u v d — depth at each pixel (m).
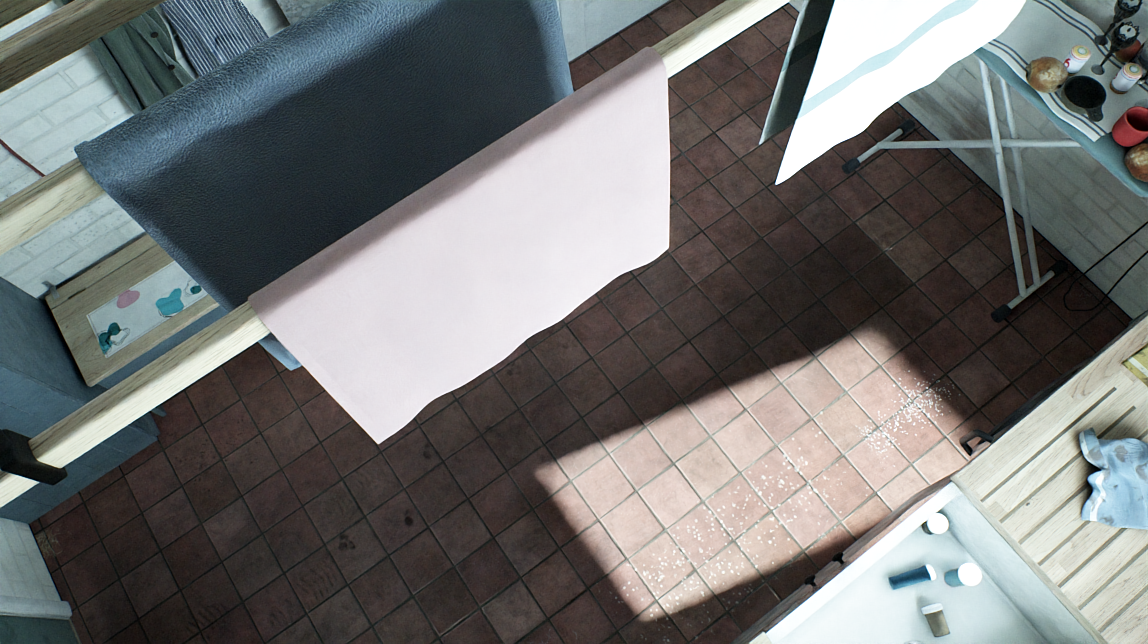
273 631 2.603
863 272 2.955
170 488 2.798
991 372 2.790
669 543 2.639
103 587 2.684
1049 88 2.132
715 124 3.228
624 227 0.822
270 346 0.842
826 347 2.857
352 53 0.618
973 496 1.764
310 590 2.645
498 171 0.614
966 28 0.978
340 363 0.678
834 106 0.909
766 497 2.676
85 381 2.472
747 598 2.563
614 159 0.703
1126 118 2.074
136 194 0.595
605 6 3.234
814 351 2.854
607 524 2.672
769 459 2.722
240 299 0.755
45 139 2.195
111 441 2.658
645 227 0.842
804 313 2.909
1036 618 1.839
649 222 0.837
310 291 0.585
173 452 2.846
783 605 2.292
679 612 2.558
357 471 2.786
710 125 3.227
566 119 0.624
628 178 0.741
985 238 2.978
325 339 0.638
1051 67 2.114
